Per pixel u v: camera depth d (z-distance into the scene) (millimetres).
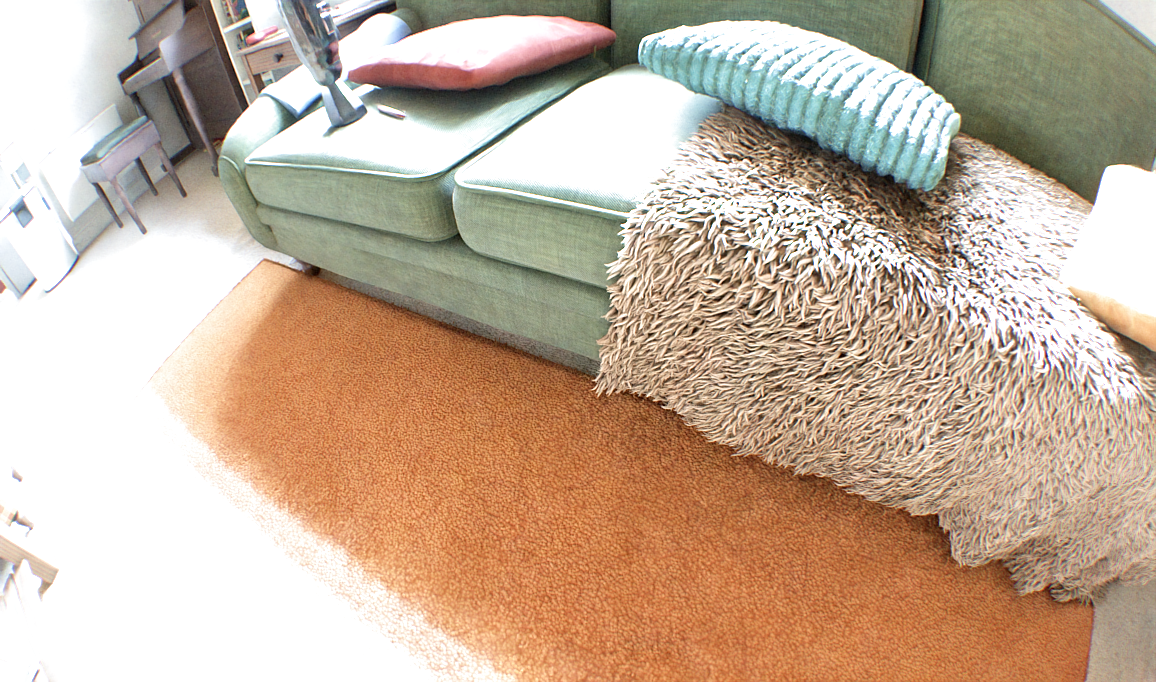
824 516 650
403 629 597
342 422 842
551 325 697
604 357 585
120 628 545
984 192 446
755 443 590
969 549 490
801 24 698
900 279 366
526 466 761
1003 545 428
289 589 634
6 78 820
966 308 344
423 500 733
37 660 352
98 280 1436
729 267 420
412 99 740
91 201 1659
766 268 410
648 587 619
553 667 556
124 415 899
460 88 675
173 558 658
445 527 701
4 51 715
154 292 1259
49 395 999
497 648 578
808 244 397
